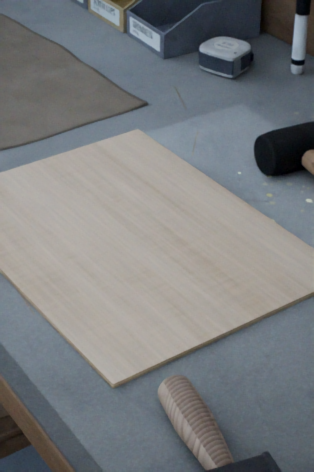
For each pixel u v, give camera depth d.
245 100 1.392
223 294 1.006
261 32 1.600
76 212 1.134
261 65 1.492
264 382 0.905
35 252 1.066
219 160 1.249
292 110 1.367
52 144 1.282
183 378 0.863
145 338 0.947
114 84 1.430
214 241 1.086
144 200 1.156
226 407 0.878
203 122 1.336
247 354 0.938
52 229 1.104
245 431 0.853
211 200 1.157
